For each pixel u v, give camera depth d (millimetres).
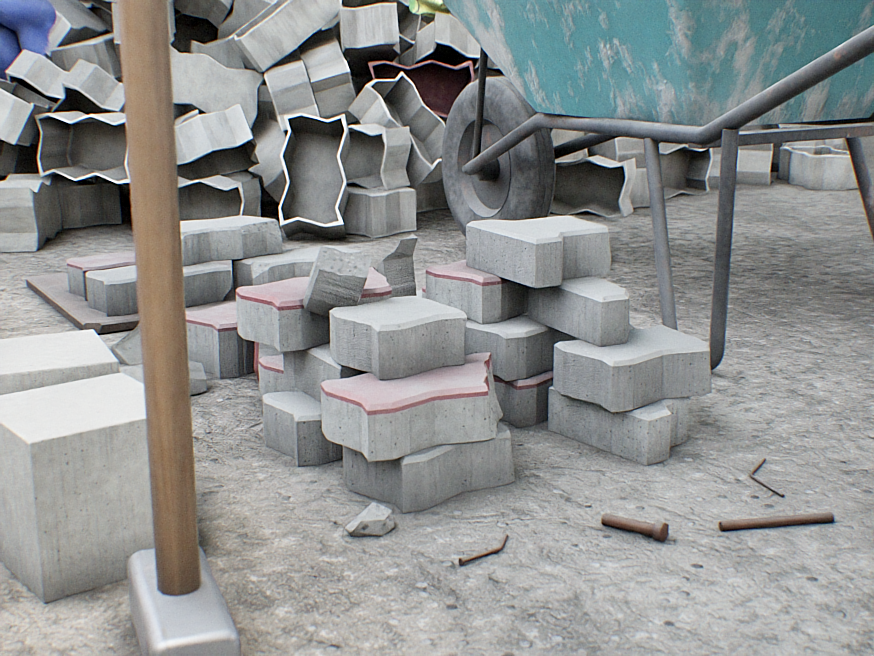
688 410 1441
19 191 2652
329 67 3030
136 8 822
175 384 891
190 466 914
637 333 1481
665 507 1256
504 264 1509
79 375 1250
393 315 1326
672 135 1746
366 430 1219
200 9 3380
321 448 1378
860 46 1393
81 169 2866
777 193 3530
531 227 1527
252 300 1441
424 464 1240
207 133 2884
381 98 2964
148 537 1107
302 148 2888
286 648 978
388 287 1475
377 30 3053
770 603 1049
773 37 1738
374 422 1213
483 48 2153
